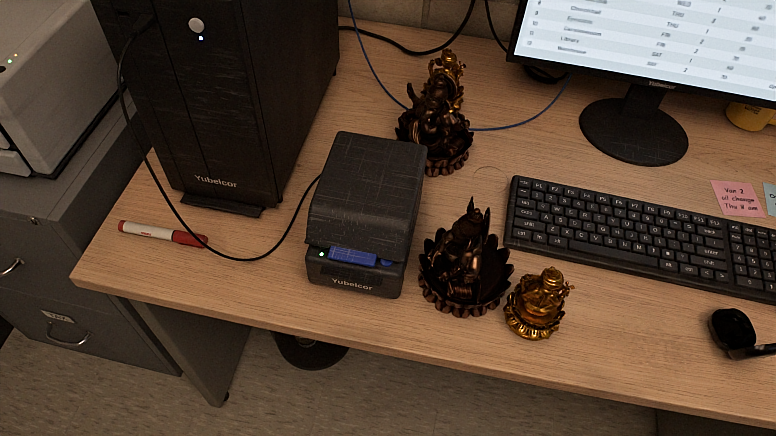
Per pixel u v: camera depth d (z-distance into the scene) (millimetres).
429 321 703
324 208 649
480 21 1076
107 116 959
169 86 623
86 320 1171
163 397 1345
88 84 894
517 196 814
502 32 1085
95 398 1333
